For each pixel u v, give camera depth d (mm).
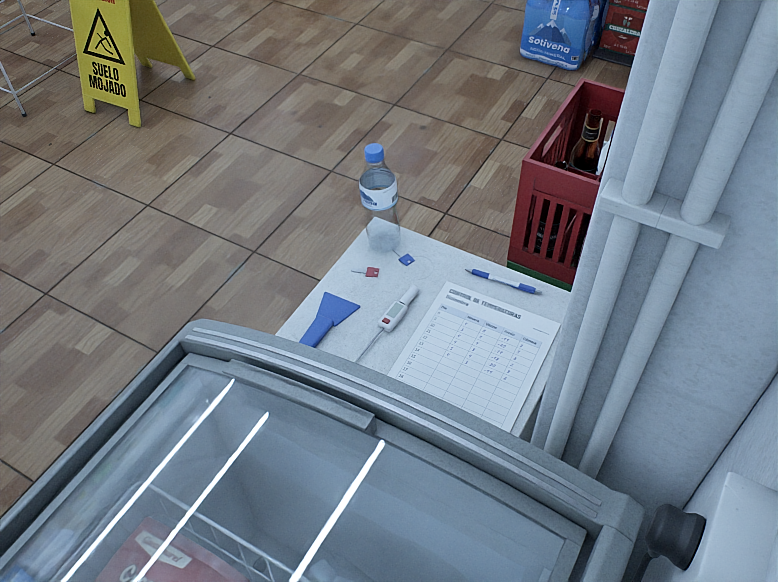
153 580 941
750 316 657
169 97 2838
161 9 3299
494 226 2326
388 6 3277
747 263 620
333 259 2244
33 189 2490
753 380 708
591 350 767
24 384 1960
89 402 1918
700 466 842
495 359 1177
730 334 684
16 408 1910
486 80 2873
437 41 3072
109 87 2671
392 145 2612
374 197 1239
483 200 2409
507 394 1133
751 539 474
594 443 879
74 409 1904
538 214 1370
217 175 2520
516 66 2934
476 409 1116
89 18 2552
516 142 2610
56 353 2026
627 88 569
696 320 693
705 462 833
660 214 601
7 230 2358
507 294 1273
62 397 1930
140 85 2897
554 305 1255
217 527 956
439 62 2965
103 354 2021
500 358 1178
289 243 2294
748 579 457
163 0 3355
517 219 1406
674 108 535
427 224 2339
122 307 2133
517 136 2632
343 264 1328
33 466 1798
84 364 1999
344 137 2648
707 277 652
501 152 2574
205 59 3014
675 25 495
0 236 2340
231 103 2803
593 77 2872
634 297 715
